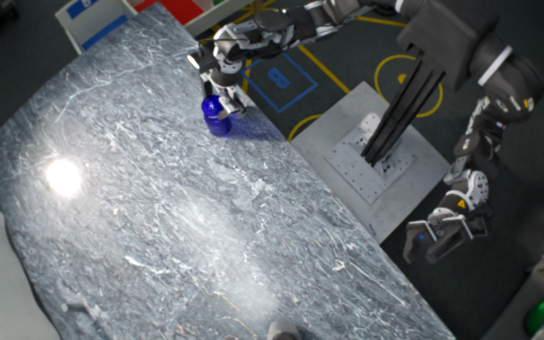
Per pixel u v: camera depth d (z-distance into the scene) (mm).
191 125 973
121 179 933
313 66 1885
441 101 1827
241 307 842
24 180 936
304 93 1838
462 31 497
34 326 727
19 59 1982
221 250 880
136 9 1613
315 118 1799
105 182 931
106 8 1502
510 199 1671
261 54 756
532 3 2114
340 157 1230
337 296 846
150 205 913
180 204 913
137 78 1019
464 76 580
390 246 1621
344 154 1233
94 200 917
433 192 1688
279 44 774
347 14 690
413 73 727
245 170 936
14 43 2035
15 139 976
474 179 619
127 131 971
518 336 1357
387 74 1871
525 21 2042
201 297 848
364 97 1304
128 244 885
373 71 1876
